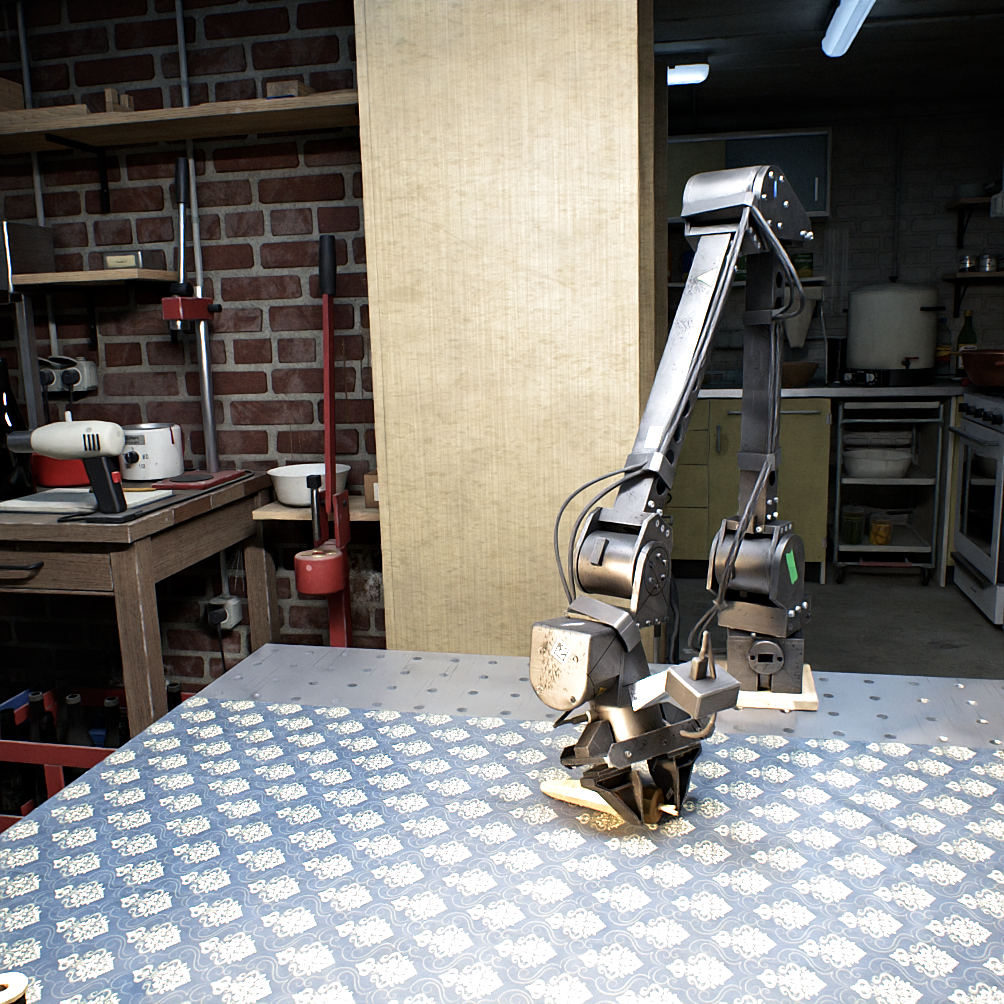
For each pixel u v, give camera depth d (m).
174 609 2.483
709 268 0.926
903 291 3.974
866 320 4.074
